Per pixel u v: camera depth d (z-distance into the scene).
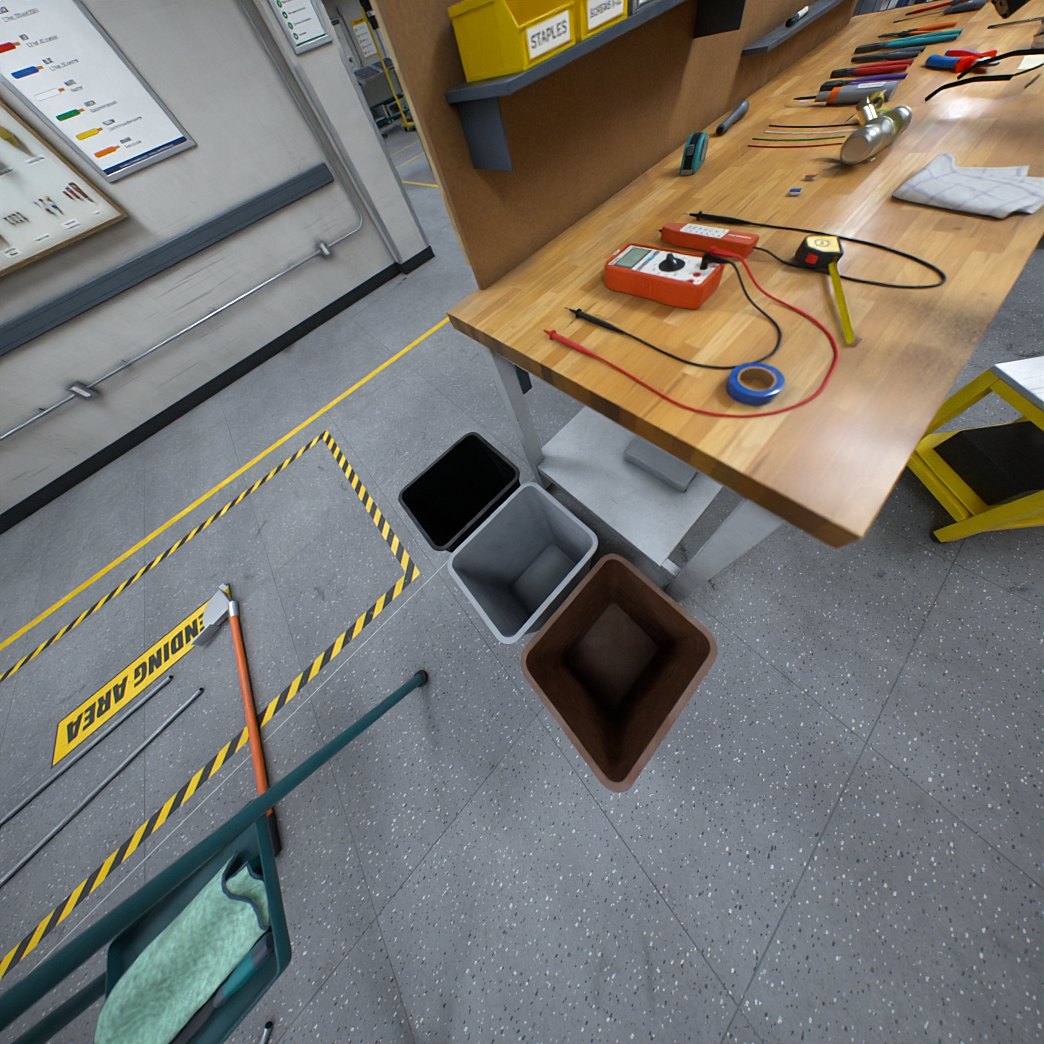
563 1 0.416
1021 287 1.400
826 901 0.686
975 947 0.621
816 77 0.958
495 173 0.600
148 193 1.886
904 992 0.613
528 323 0.606
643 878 0.759
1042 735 0.739
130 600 1.600
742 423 0.388
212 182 2.023
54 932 0.957
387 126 8.773
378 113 8.988
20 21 1.426
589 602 0.854
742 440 0.375
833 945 0.656
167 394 2.397
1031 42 0.759
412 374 2.102
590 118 0.674
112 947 0.589
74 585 1.751
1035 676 0.789
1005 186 0.485
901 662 0.856
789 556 1.049
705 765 0.836
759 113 0.907
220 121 1.924
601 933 0.730
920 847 0.695
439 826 0.889
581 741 0.591
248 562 1.558
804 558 1.036
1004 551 0.931
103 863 1.023
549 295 0.642
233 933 0.567
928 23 0.989
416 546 1.391
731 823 0.773
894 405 0.356
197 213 2.047
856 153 0.612
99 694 1.354
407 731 1.028
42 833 1.112
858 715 0.822
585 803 0.849
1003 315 1.346
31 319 1.827
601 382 0.479
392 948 0.789
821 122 0.785
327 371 2.374
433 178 4.674
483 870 0.825
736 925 0.695
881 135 0.590
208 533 1.731
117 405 2.251
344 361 2.396
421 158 5.590
